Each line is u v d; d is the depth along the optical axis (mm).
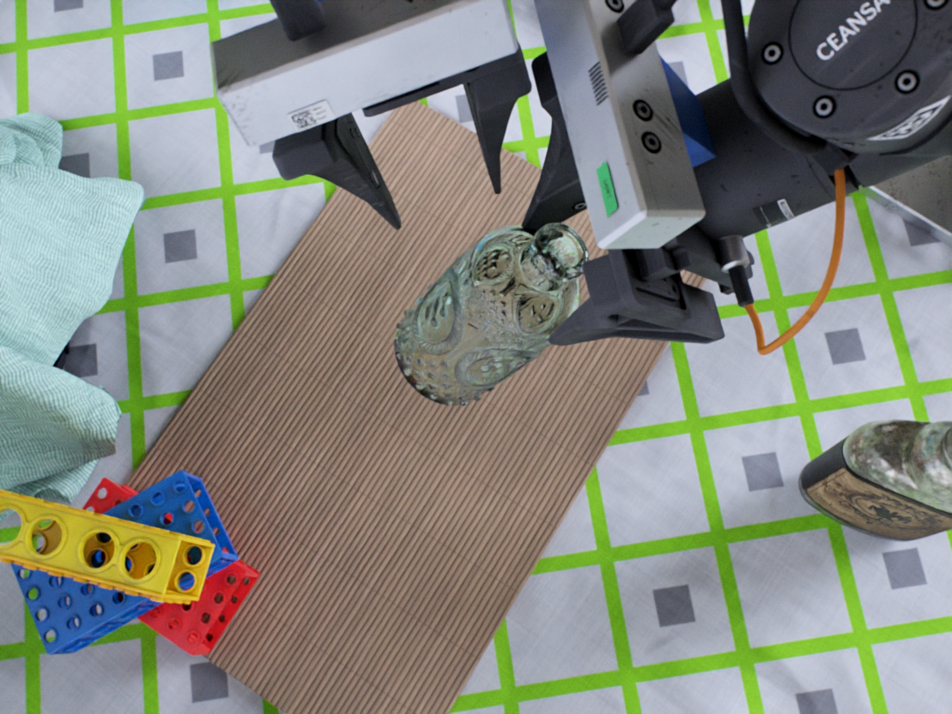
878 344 708
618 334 452
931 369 702
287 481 690
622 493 684
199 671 660
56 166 761
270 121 306
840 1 268
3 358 597
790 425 694
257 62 296
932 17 256
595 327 406
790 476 684
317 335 720
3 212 643
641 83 299
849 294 720
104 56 797
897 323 712
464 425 697
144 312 733
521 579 666
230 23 802
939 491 522
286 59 293
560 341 457
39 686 660
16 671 663
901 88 261
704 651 653
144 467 696
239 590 664
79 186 703
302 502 685
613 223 294
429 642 656
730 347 711
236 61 298
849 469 570
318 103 304
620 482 686
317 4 290
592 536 676
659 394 703
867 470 554
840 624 655
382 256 735
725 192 356
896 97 262
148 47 798
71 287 653
